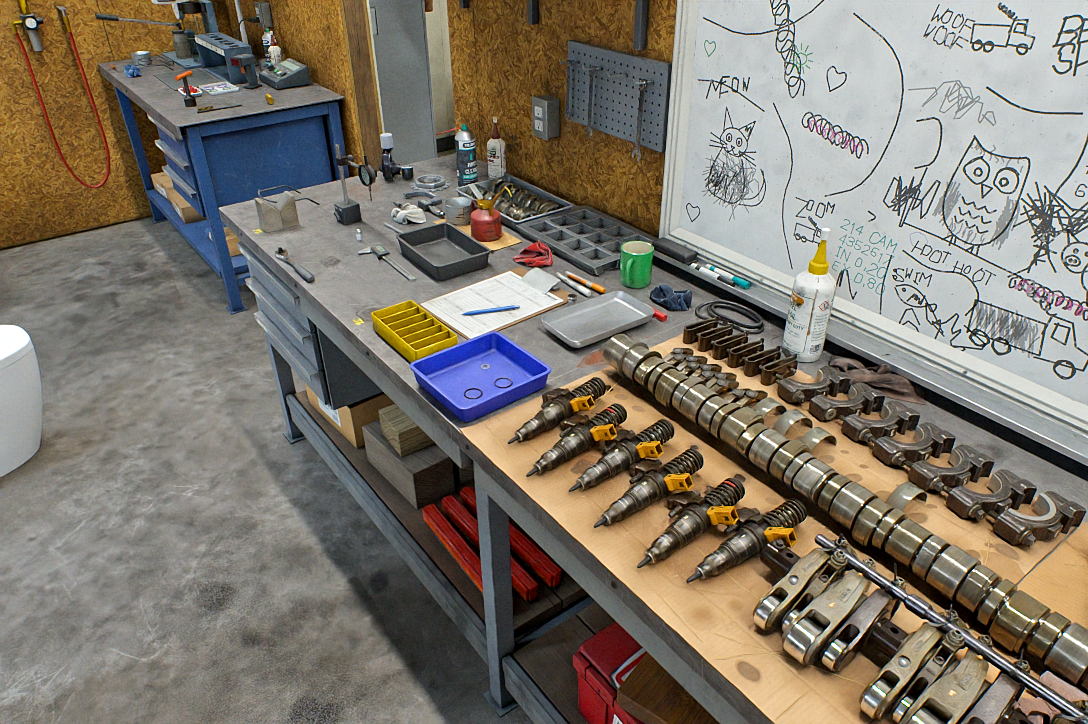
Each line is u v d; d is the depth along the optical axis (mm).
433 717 1963
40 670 2083
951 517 1271
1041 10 1221
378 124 3672
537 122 2361
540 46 2320
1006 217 1368
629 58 2016
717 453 1411
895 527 1164
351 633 2176
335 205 2307
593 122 2214
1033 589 1146
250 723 1951
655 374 1502
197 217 4146
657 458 1401
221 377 3258
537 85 2395
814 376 1625
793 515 1228
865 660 1046
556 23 2227
